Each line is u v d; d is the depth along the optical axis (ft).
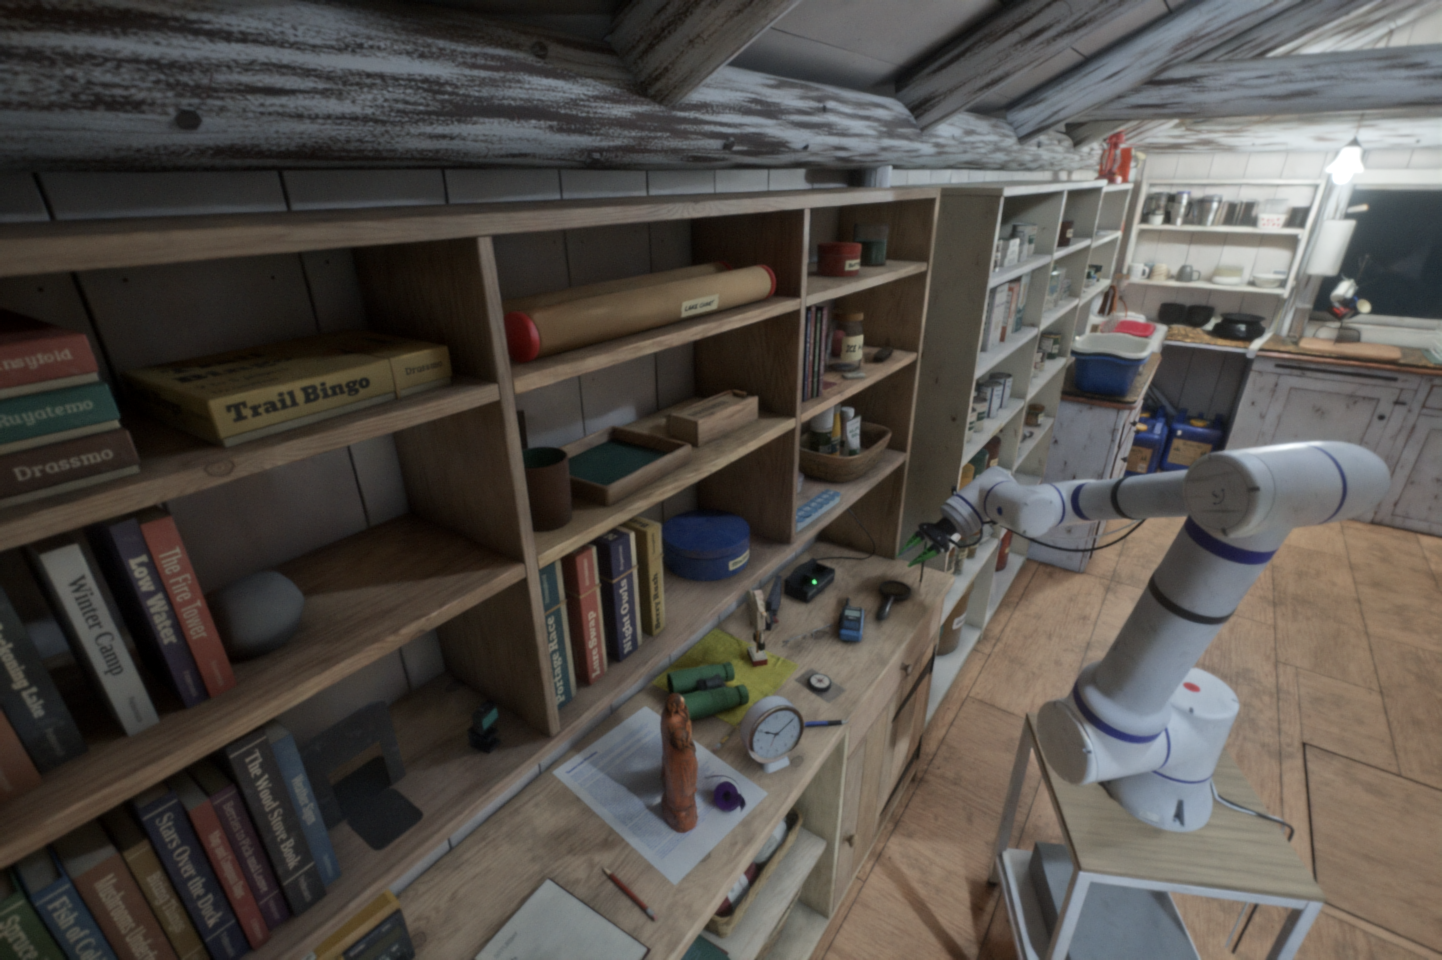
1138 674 3.791
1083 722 4.130
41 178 1.884
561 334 2.599
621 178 3.613
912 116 5.333
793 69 4.464
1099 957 4.923
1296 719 8.159
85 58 1.586
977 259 5.583
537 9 2.850
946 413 6.188
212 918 2.061
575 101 2.733
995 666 9.064
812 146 4.281
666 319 3.097
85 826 1.897
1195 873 4.215
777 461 4.378
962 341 5.882
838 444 5.794
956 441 6.224
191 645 1.884
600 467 3.411
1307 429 12.728
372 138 2.193
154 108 1.710
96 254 1.415
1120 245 14.875
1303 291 13.117
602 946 3.248
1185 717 4.223
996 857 6.083
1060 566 11.315
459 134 2.409
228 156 1.937
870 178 5.516
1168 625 3.553
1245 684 8.718
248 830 2.101
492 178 2.999
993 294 6.443
